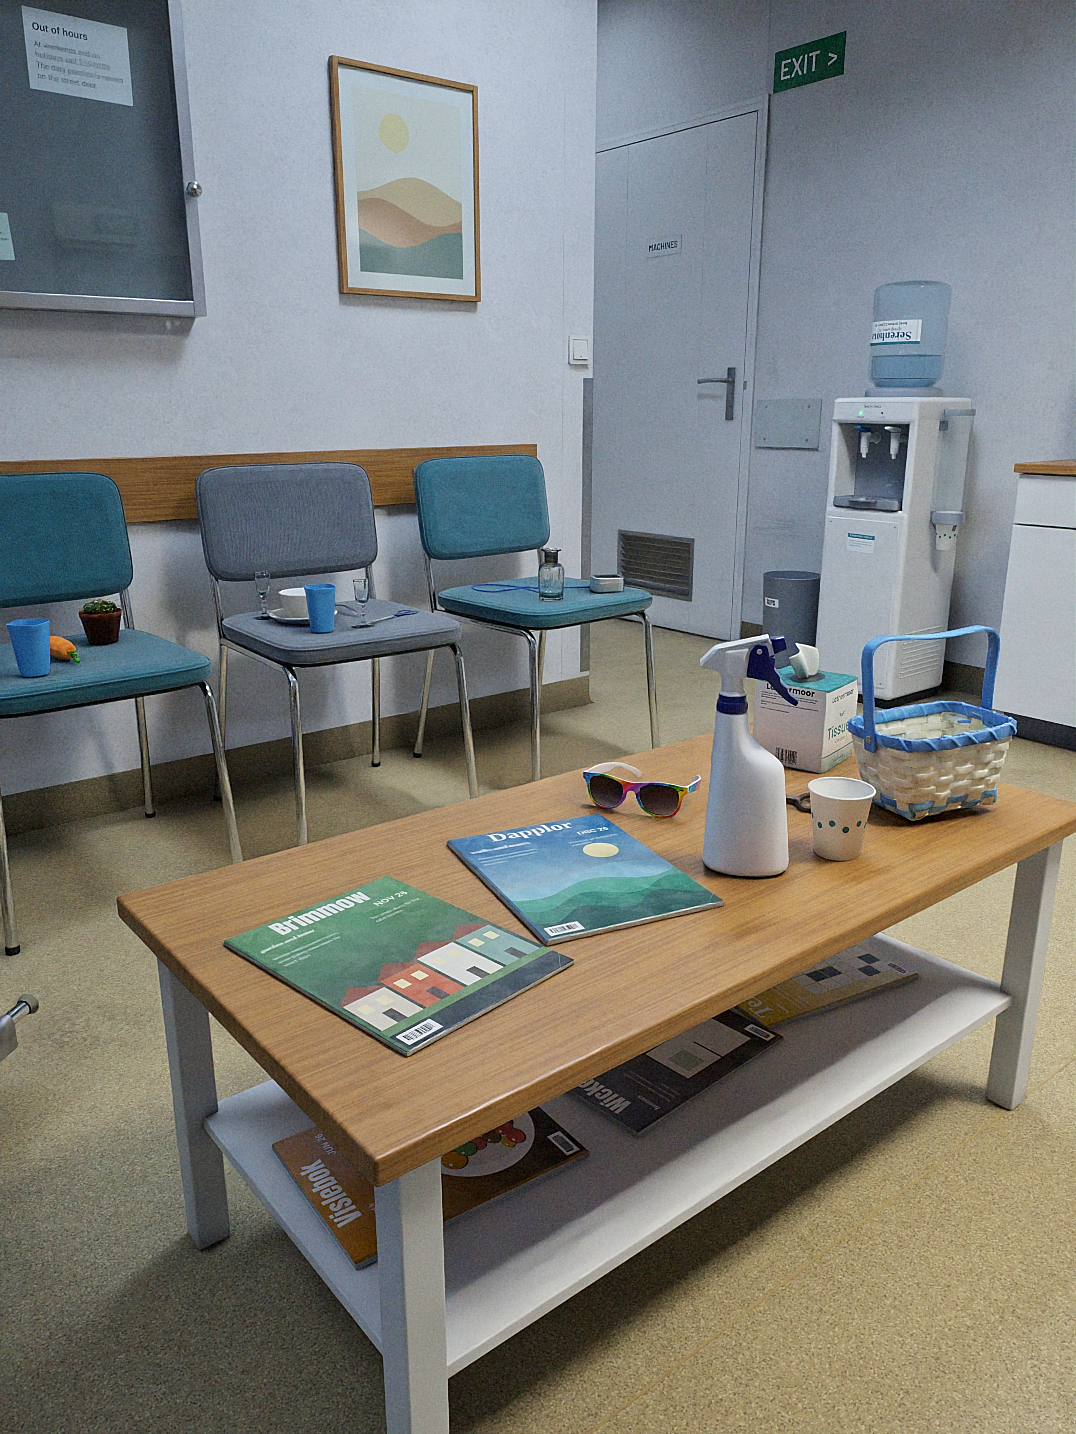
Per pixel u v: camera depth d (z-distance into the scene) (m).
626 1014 0.941
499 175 2.932
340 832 2.518
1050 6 3.105
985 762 1.351
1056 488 2.947
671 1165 1.156
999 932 2.031
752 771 1.177
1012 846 1.295
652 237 4.419
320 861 1.259
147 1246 1.281
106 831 2.529
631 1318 1.178
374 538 2.741
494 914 1.126
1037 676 3.084
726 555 4.415
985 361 3.440
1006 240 3.321
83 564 2.319
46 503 2.264
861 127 3.627
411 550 3.020
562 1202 1.103
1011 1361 1.123
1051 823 1.364
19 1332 1.163
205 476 2.481
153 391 2.486
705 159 4.140
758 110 3.915
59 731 2.523
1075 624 2.973
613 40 4.406
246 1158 1.169
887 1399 1.081
